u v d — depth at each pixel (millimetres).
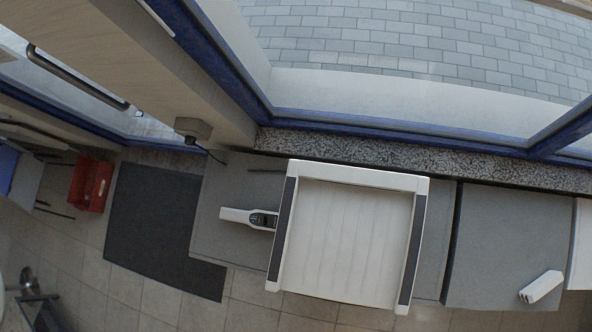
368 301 773
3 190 2015
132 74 652
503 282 854
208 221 1149
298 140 1065
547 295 793
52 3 378
